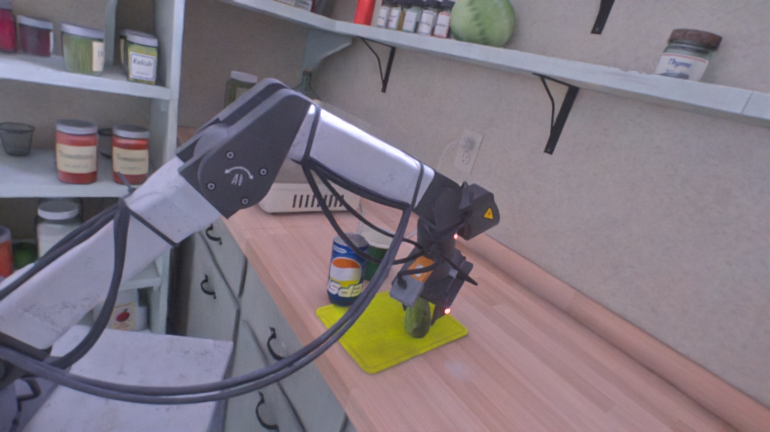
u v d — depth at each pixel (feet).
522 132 3.178
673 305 2.408
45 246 3.740
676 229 2.384
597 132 2.725
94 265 1.149
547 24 2.985
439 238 1.759
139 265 1.209
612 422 1.965
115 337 1.764
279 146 1.182
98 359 1.640
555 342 2.504
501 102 3.324
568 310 2.867
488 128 3.436
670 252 2.411
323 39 5.005
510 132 3.265
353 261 2.167
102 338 1.742
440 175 1.577
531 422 1.833
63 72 3.202
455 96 3.719
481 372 2.067
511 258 3.229
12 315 1.081
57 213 3.703
